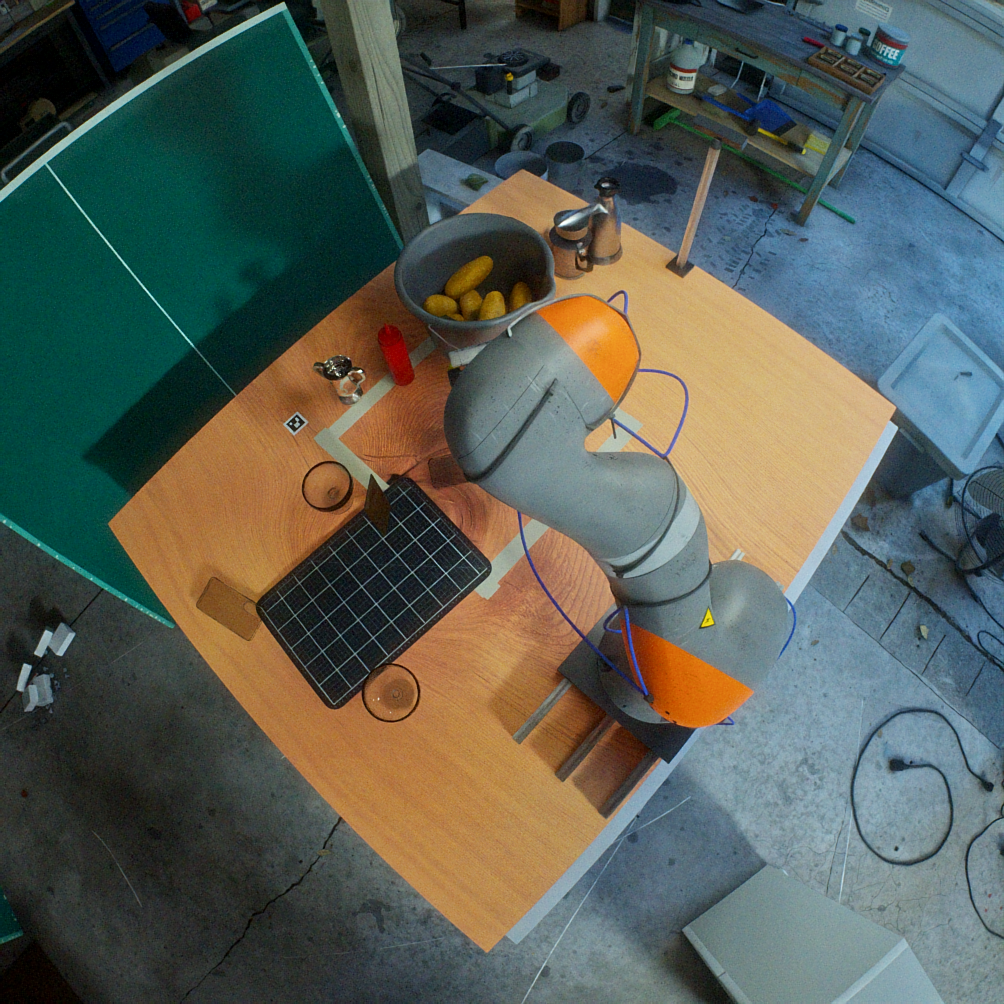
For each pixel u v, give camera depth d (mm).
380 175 1760
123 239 1213
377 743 1051
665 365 1336
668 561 589
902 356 1692
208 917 1514
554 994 1422
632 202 2557
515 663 1101
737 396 1300
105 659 1842
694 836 1590
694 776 1659
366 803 1009
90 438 1384
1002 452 2022
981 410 1636
